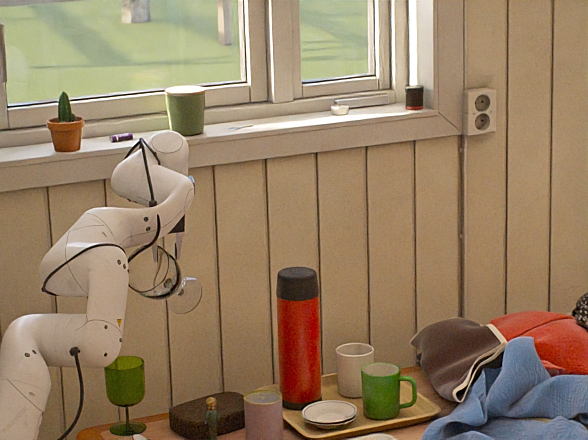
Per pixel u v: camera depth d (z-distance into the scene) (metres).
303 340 3.143
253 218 3.326
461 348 3.235
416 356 3.580
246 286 3.357
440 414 3.152
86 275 2.442
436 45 3.391
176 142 2.725
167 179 2.662
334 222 3.408
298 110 3.426
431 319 3.568
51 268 2.479
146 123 3.290
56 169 3.108
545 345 3.132
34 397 2.378
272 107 3.399
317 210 3.389
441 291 3.562
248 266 3.348
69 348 2.429
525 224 3.612
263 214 3.333
